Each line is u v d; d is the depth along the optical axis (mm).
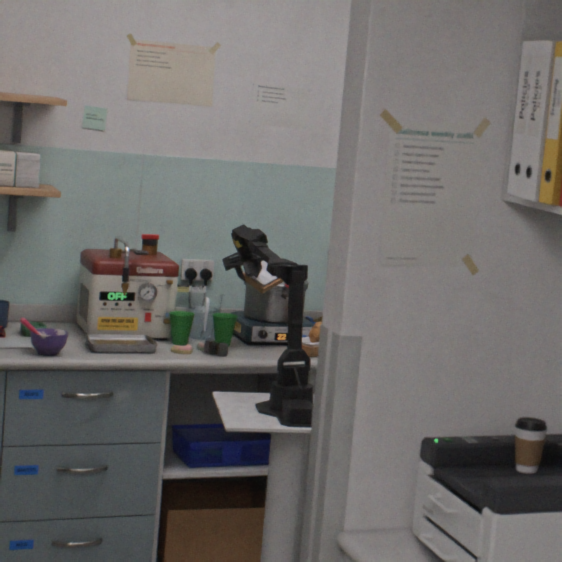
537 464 2742
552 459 2847
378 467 2802
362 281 2723
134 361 4173
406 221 2745
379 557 2651
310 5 4885
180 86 4716
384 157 2704
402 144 2716
